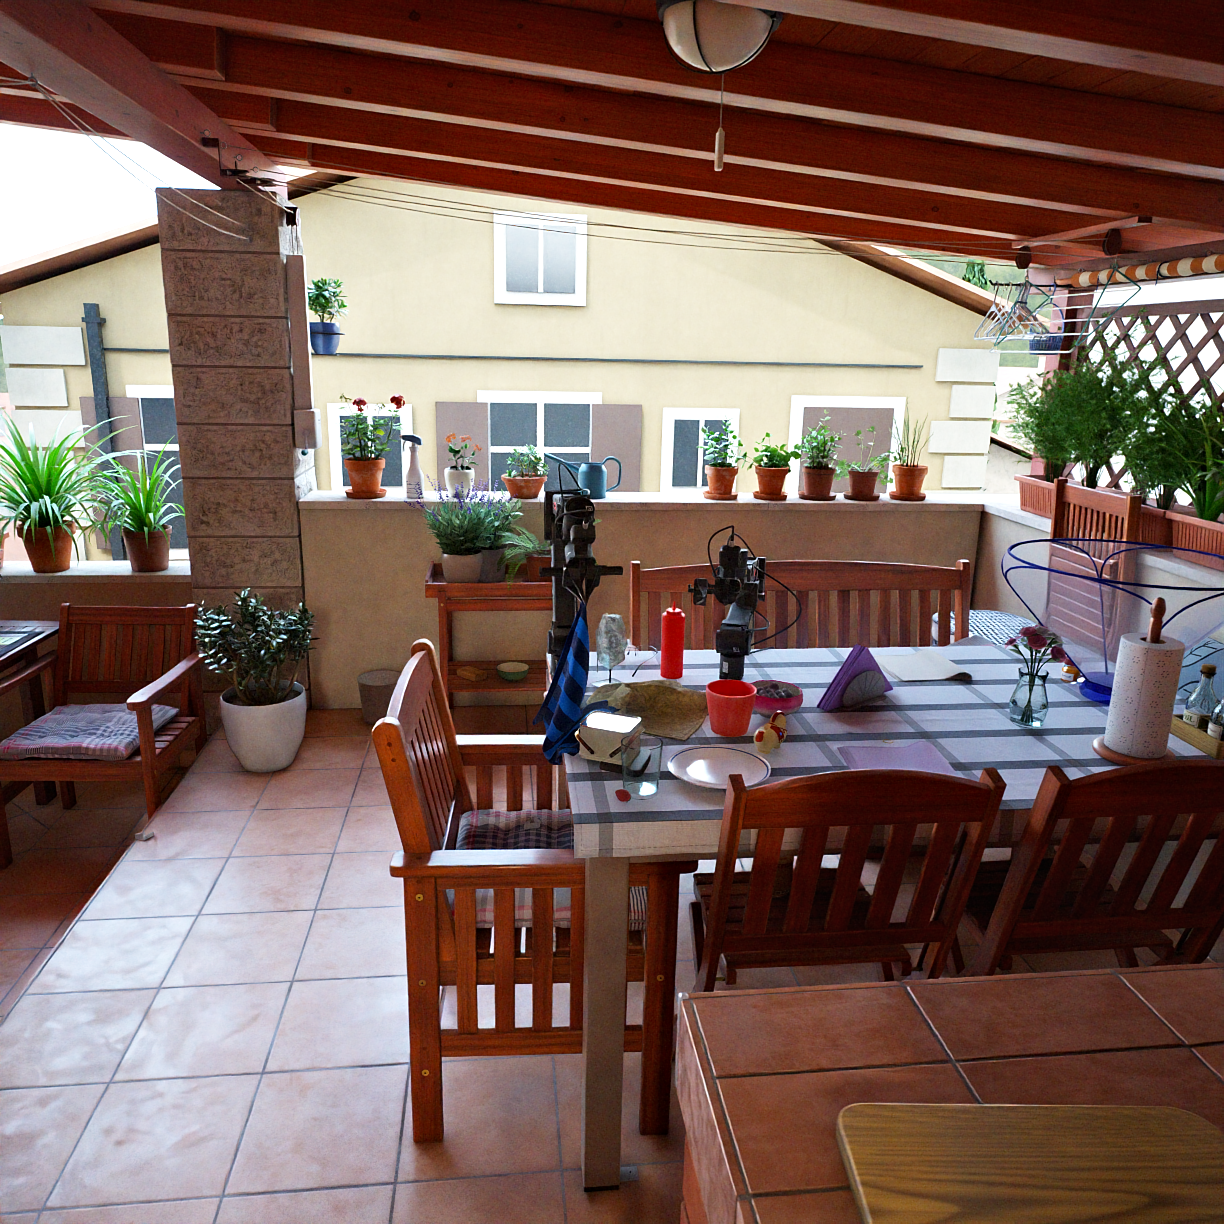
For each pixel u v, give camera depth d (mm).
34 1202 1778
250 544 4000
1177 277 3380
